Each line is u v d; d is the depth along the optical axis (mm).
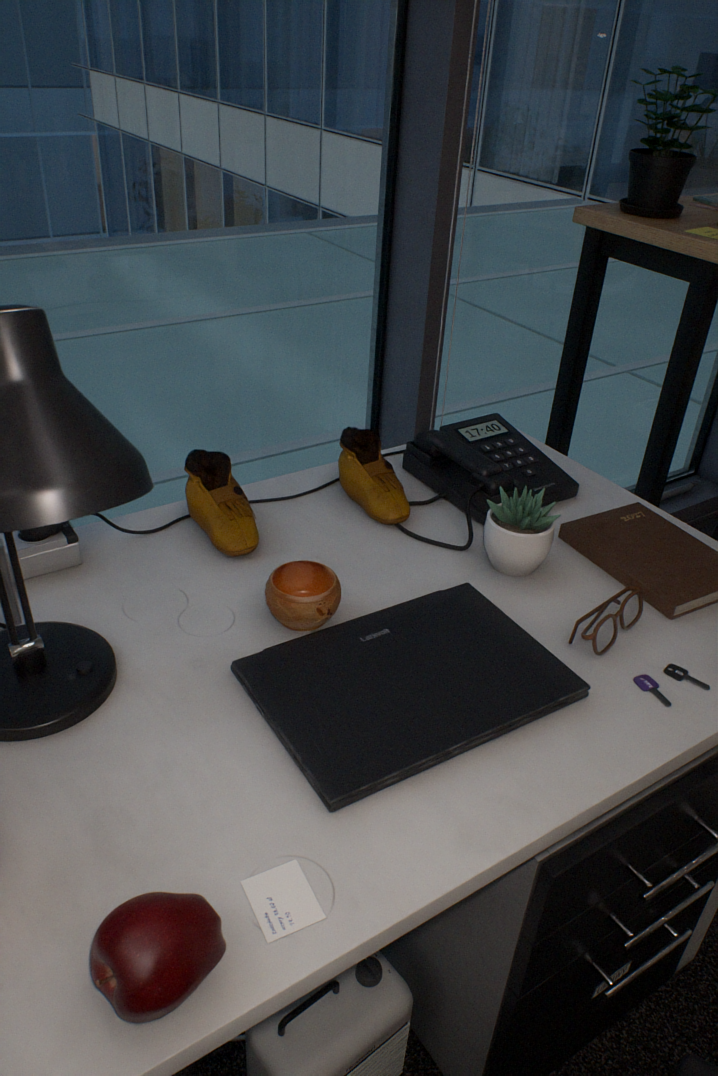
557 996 1078
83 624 954
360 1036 1092
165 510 1174
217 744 811
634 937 1007
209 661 912
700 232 1459
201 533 1129
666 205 1542
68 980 610
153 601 997
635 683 918
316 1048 1070
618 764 816
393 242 1698
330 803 739
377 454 1214
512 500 1061
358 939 649
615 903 1026
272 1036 1081
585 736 846
